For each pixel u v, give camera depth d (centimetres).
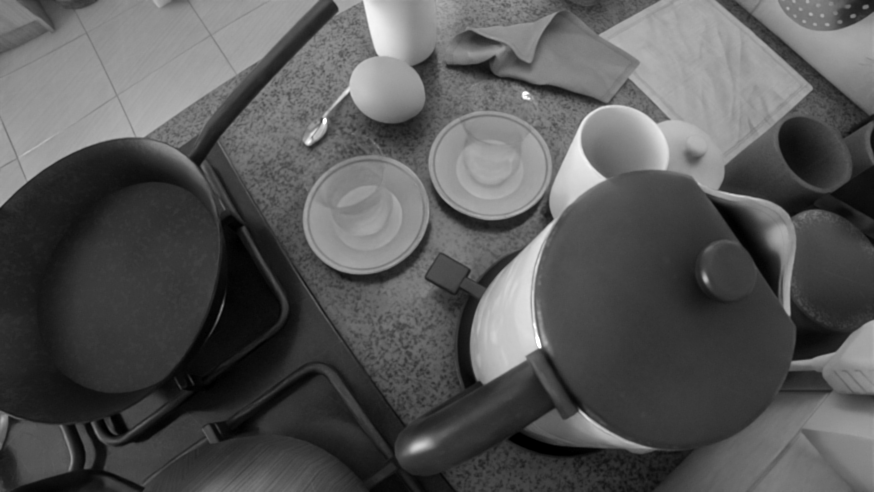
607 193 18.1
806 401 27.9
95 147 33.0
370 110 40.6
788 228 18.4
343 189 41.3
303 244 40.4
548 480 34.1
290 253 40.1
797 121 34.5
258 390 35.7
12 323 31.0
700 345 15.7
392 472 30.1
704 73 47.0
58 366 31.4
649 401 15.3
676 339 15.8
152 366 31.6
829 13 38.2
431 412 29.0
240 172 42.8
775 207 18.8
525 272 19.8
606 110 31.4
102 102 153.6
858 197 29.9
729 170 40.0
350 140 43.9
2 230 31.3
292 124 44.5
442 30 48.5
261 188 42.2
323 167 42.9
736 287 14.5
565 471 34.3
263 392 35.6
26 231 32.7
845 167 32.7
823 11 38.5
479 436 16.3
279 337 37.1
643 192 18.0
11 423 34.3
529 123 44.5
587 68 46.0
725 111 45.4
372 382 36.1
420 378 36.7
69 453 33.5
